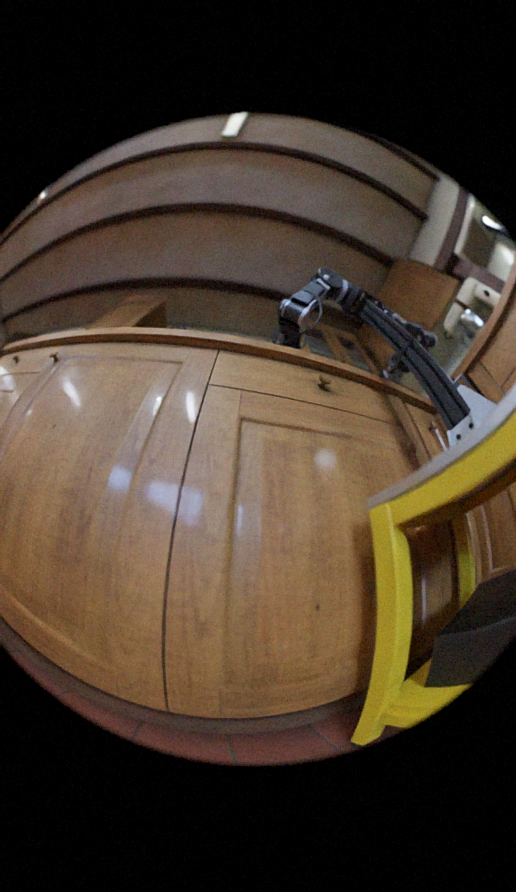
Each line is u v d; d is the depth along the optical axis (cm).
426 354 29.7
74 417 29.1
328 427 40.9
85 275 103.5
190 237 100.4
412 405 61.1
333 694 10.6
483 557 25.8
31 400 27.9
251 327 174.9
